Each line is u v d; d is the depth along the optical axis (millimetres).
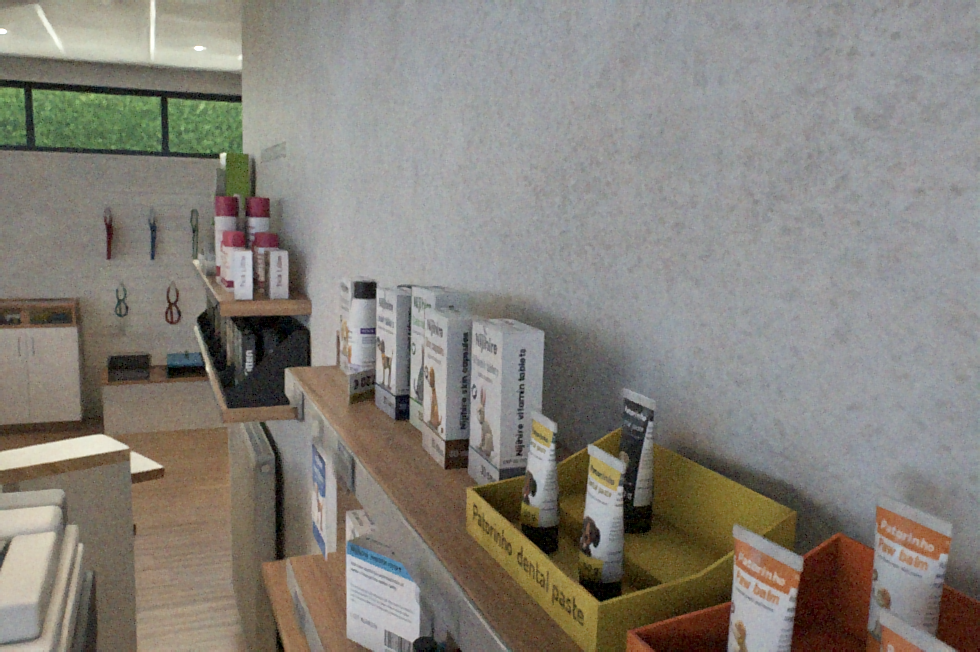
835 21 521
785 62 563
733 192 617
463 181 1144
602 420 807
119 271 7065
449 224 1203
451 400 780
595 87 801
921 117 465
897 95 480
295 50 2387
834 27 522
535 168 930
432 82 1256
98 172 6921
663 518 623
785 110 564
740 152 608
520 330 700
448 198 1203
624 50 751
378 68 1544
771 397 585
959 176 444
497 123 1028
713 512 570
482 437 739
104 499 2512
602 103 790
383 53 1509
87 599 1845
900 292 481
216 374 2554
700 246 655
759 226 591
